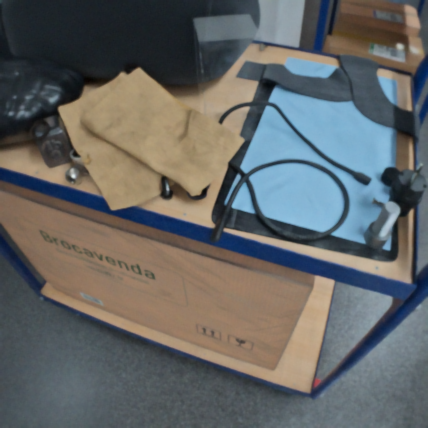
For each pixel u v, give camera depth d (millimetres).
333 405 1075
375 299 1291
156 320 946
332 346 1193
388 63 1364
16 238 872
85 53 599
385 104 627
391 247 448
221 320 784
